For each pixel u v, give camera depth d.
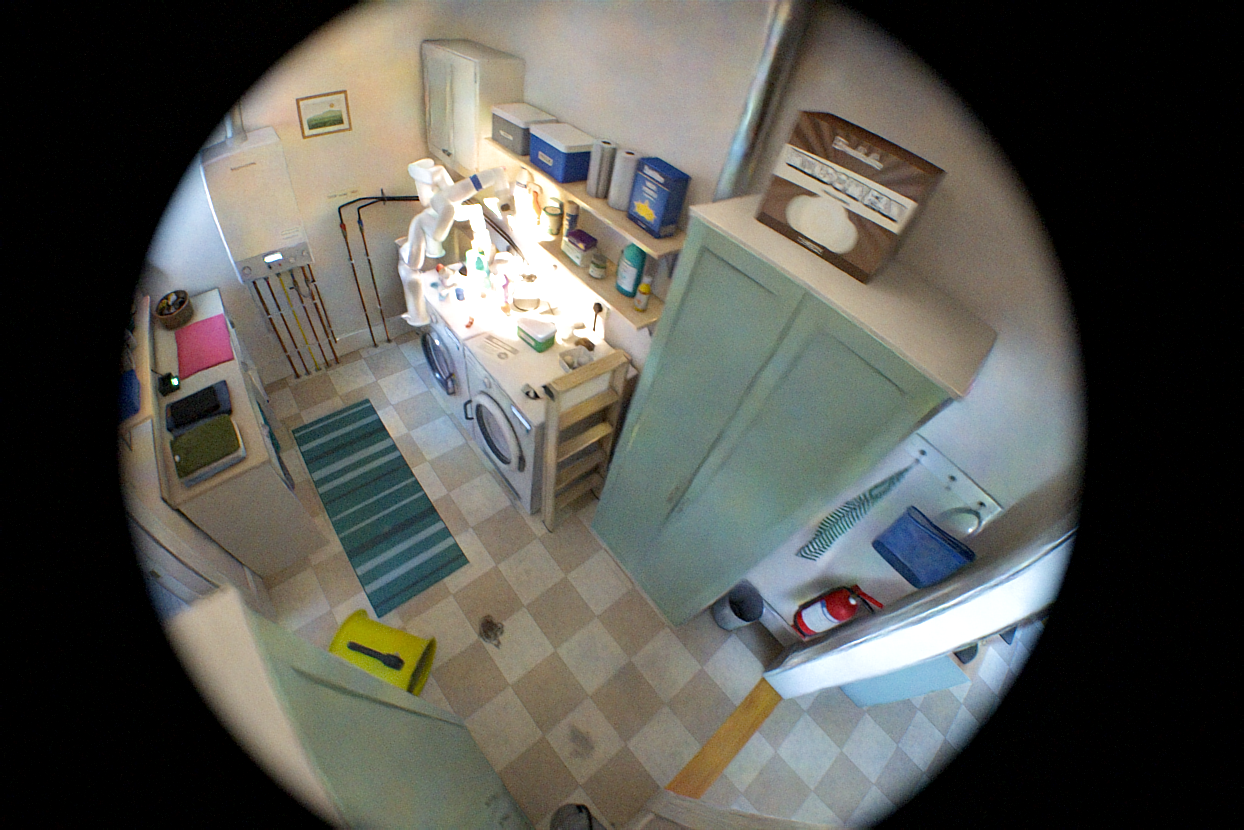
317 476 2.647
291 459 2.691
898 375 0.907
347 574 2.317
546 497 2.461
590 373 1.880
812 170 1.000
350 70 2.057
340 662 0.603
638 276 1.950
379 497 2.641
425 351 2.840
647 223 1.711
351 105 2.204
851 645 1.706
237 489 1.706
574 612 2.418
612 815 1.817
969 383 0.855
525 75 2.096
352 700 0.569
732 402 1.333
